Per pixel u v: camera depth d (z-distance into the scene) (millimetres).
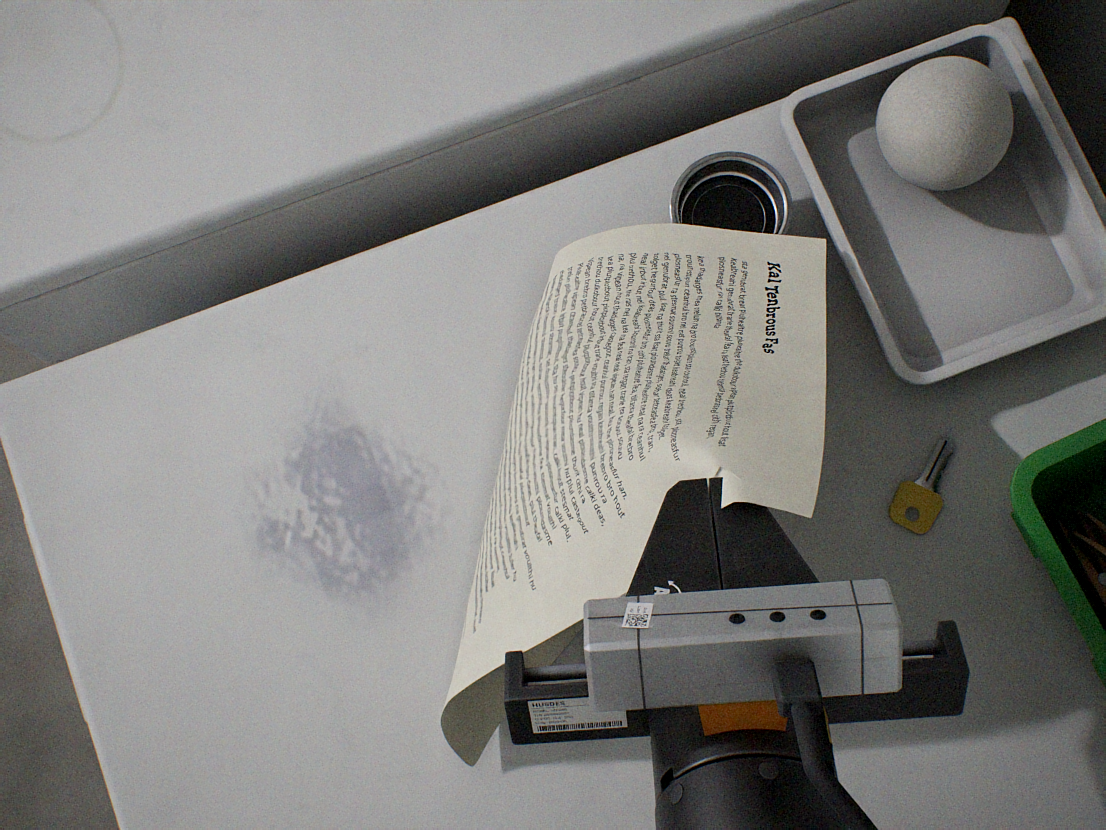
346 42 753
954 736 669
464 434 706
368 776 672
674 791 422
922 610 682
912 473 696
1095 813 660
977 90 665
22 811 1562
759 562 493
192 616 690
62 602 693
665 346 629
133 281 773
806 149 704
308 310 722
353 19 756
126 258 742
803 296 658
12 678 1593
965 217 721
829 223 695
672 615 410
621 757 671
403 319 719
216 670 684
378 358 715
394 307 721
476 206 854
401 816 667
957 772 665
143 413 712
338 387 713
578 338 651
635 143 852
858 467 697
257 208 743
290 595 691
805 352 622
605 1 754
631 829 664
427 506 699
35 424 713
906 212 722
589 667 404
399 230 845
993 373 706
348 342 718
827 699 462
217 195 736
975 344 706
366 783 671
